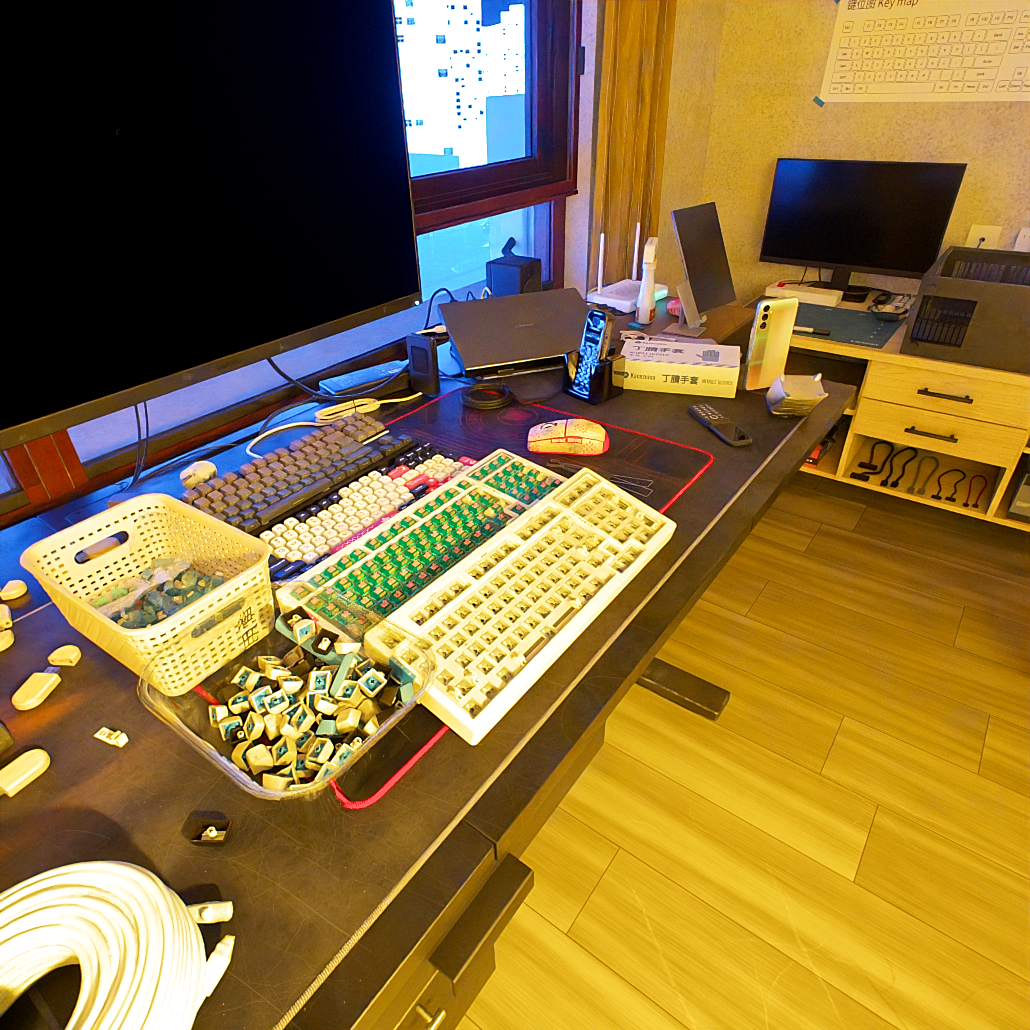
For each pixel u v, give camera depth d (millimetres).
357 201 924
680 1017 1051
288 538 804
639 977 1097
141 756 589
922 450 2241
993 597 1843
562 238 2068
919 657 1664
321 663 650
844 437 2334
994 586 1881
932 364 1799
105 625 608
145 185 708
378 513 846
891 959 1112
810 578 1928
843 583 1906
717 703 1505
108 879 440
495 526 819
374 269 985
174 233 746
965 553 2008
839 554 2019
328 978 444
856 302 2245
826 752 1442
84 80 640
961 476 2096
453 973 492
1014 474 2097
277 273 859
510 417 1139
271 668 610
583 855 1266
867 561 1987
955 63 1993
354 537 801
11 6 584
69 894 435
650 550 782
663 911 1180
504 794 551
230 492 881
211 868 504
